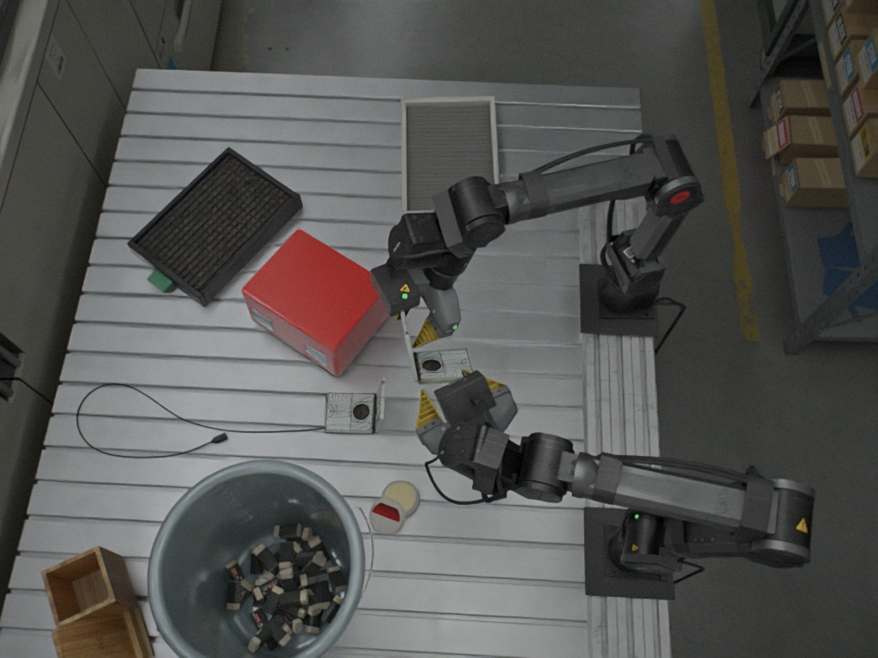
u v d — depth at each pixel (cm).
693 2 290.7
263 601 132.7
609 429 141.3
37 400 164.7
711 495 95.1
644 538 118.6
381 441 144.9
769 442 227.5
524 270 158.1
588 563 132.0
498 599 134.3
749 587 212.4
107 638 126.6
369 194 165.2
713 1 290.7
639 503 96.3
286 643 131.7
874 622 208.8
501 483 104.7
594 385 144.5
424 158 166.1
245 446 144.7
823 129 242.1
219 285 155.1
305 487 117.2
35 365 163.5
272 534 138.4
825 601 210.9
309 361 151.1
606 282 144.1
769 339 239.6
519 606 133.9
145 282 157.6
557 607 133.8
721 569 214.2
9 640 132.3
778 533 92.6
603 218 157.9
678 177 108.9
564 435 145.1
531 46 283.3
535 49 282.7
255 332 154.6
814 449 226.6
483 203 104.1
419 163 165.1
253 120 172.5
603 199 109.4
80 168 180.9
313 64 280.8
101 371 150.5
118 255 160.0
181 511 113.5
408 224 106.5
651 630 128.5
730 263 249.5
